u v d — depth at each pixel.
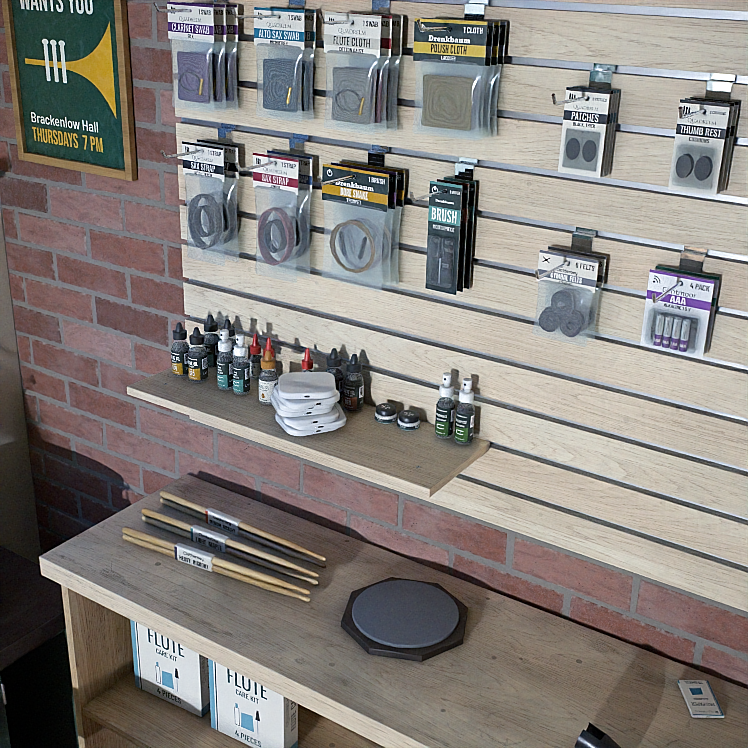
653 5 1.286
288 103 1.584
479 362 1.604
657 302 1.365
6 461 2.381
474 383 1.622
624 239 1.422
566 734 1.428
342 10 1.543
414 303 1.639
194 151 1.692
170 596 1.707
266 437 1.642
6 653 1.850
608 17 1.323
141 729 1.903
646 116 1.335
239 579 1.749
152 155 1.896
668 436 1.462
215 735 1.894
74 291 2.151
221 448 2.042
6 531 2.432
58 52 1.938
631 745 1.411
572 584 1.665
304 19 1.529
